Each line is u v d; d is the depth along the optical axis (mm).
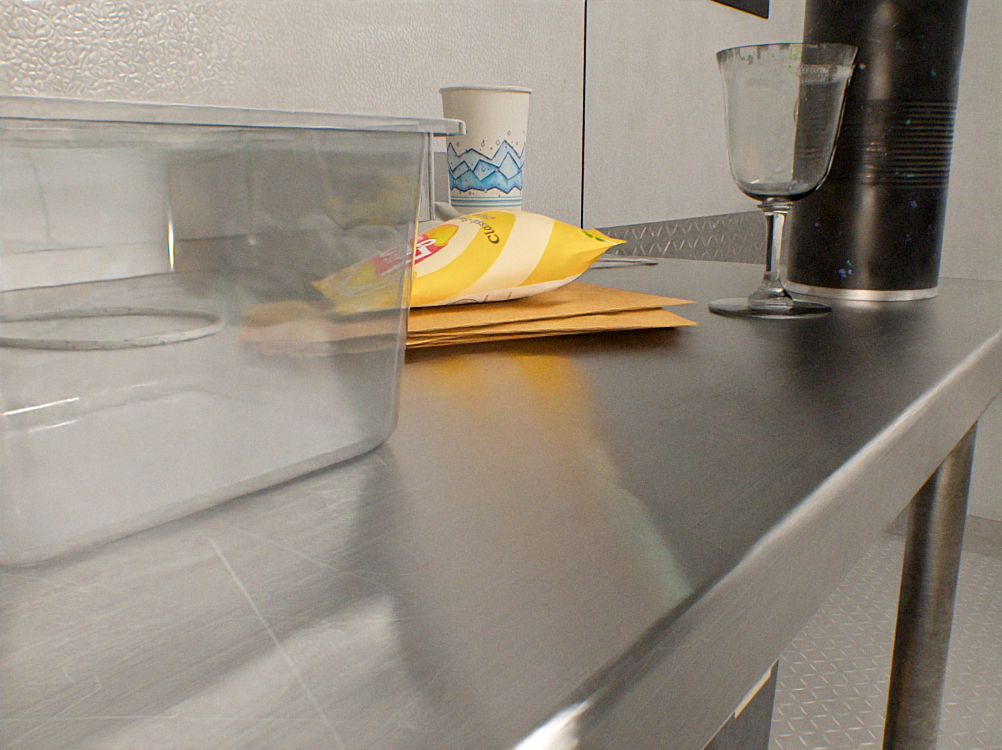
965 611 1948
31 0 647
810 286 605
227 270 758
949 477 676
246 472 261
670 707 176
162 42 733
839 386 360
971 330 480
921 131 559
